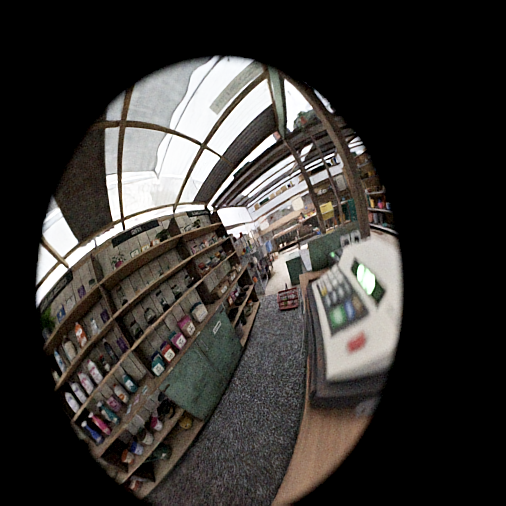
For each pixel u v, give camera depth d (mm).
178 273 1355
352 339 75
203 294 1454
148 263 1052
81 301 292
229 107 285
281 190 2871
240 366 1334
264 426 539
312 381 132
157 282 935
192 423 783
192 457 449
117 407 372
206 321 1079
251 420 654
